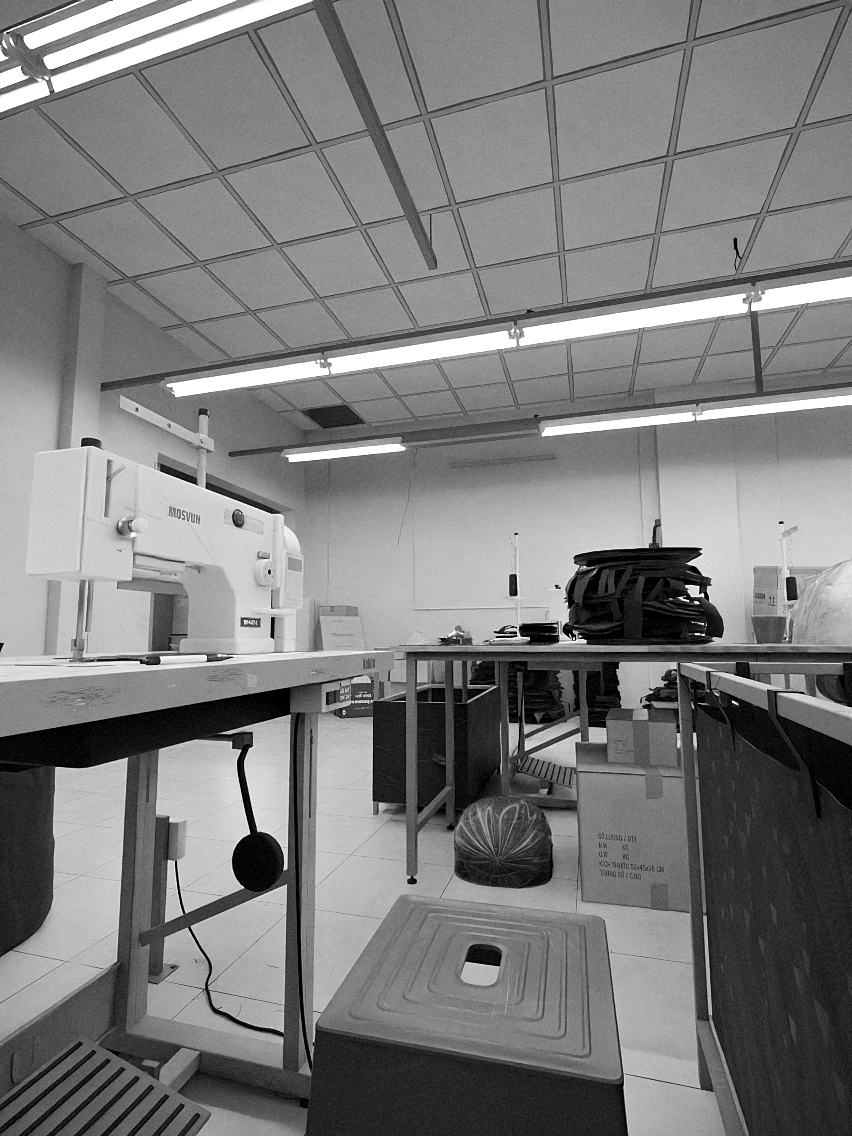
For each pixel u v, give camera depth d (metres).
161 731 0.729
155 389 4.515
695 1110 0.925
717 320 4.523
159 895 1.312
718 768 0.851
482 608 6.128
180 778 3.120
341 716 5.363
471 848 1.787
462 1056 0.454
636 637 1.773
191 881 1.803
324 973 1.306
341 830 2.270
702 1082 0.969
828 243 3.638
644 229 3.504
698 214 3.381
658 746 1.745
